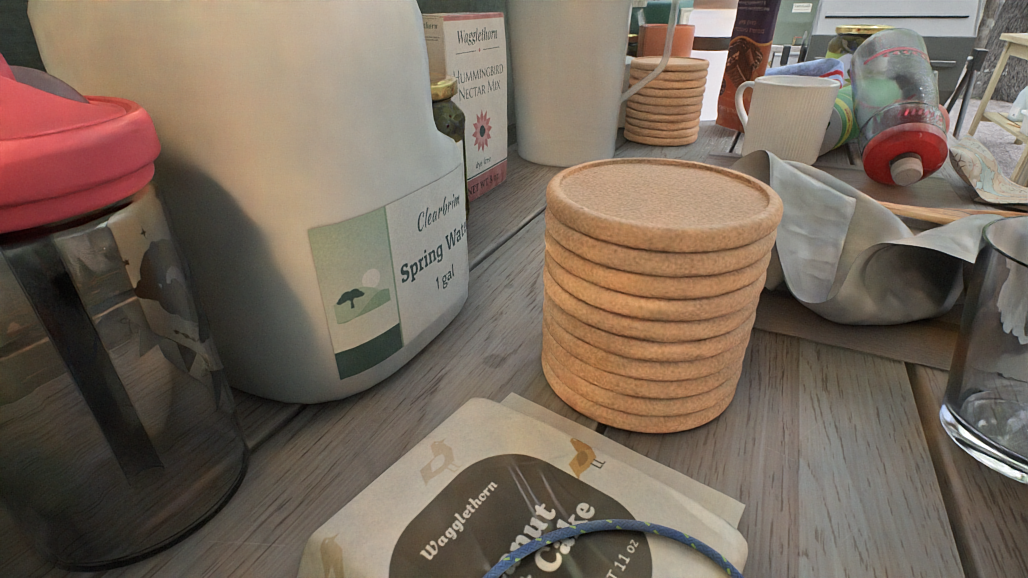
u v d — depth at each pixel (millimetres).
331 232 209
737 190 228
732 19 755
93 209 139
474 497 166
